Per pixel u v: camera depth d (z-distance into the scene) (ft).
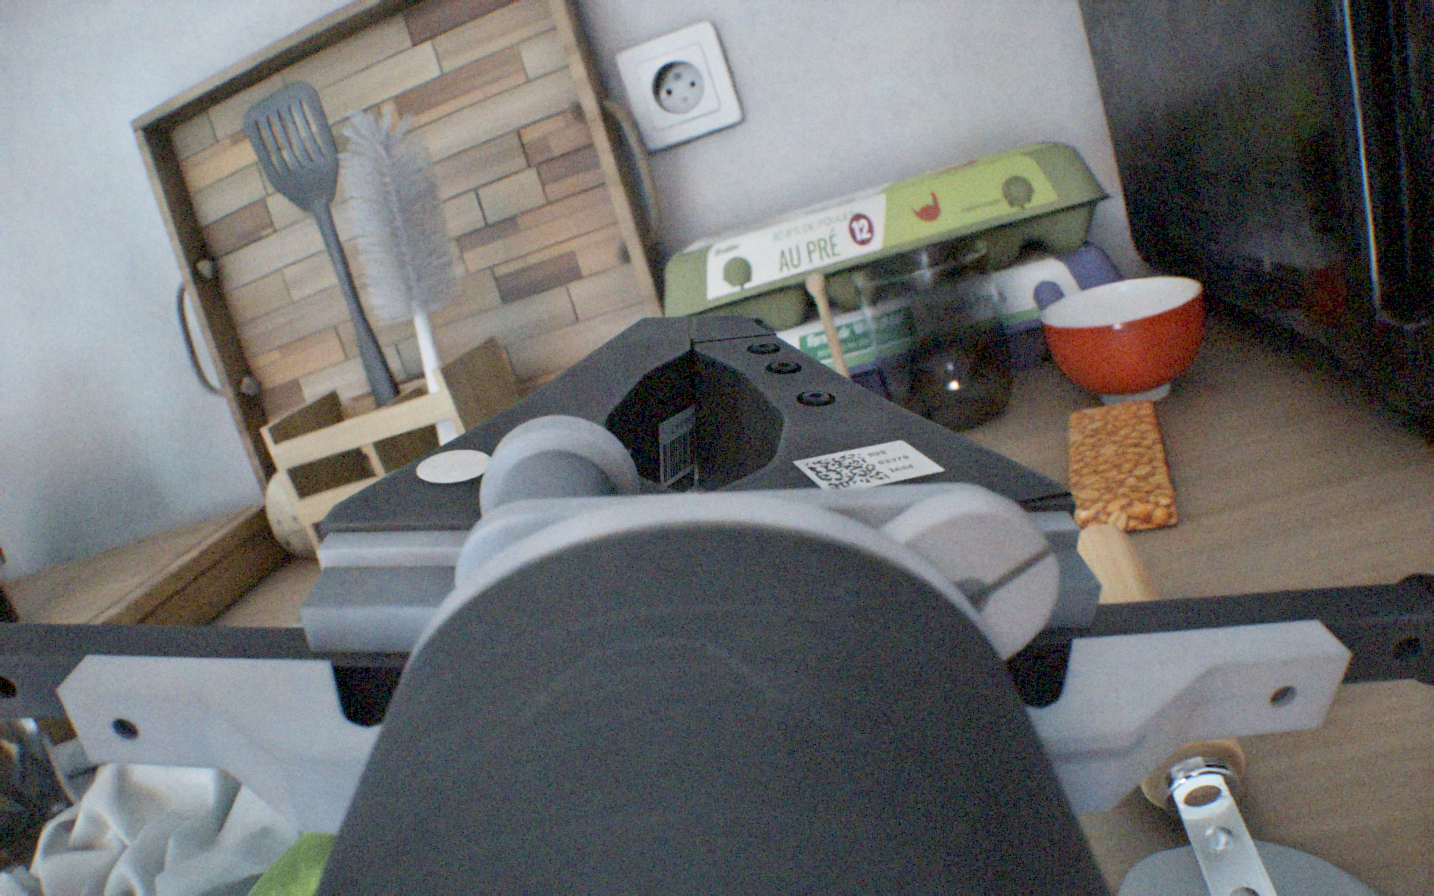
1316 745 0.677
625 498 0.245
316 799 0.249
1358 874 0.558
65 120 2.423
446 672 0.186
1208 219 1.432
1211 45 1.211
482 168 2.217
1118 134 1.782
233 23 2.244
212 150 2.342
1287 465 1.119
